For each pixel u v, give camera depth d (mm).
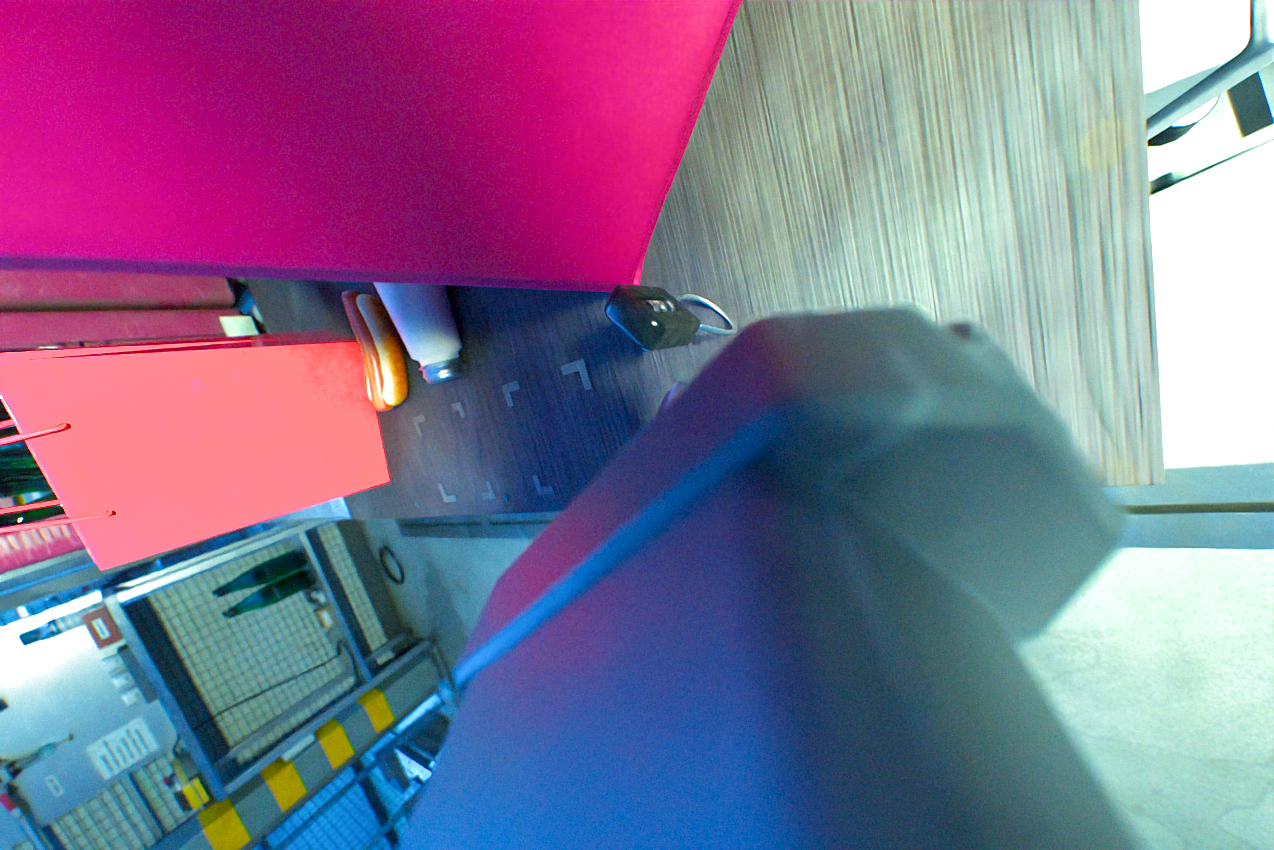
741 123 211
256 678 1988
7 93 66
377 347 415
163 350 370
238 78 83
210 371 392
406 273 139
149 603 1780
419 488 521
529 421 369
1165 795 735
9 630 1462
